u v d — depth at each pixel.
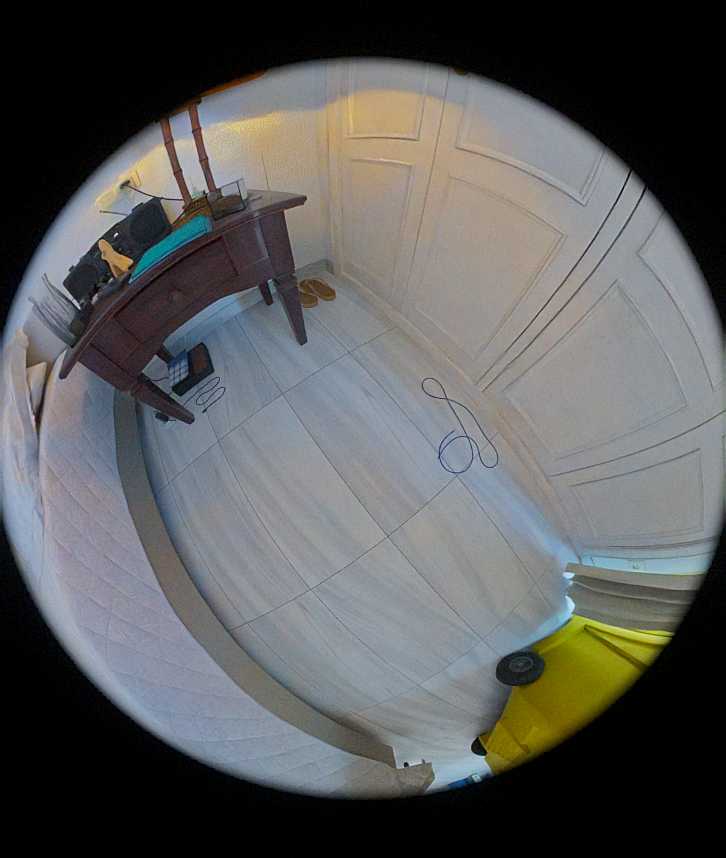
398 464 0.686
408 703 0.366
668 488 0.152
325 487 0.656
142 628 0.167
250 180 0.379
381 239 0.594
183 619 0.309
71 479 0.194
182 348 0.802
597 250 0.147
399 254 0.588
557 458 0.532
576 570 0.467
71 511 0.160
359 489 0.657
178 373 0.690
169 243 0.227
